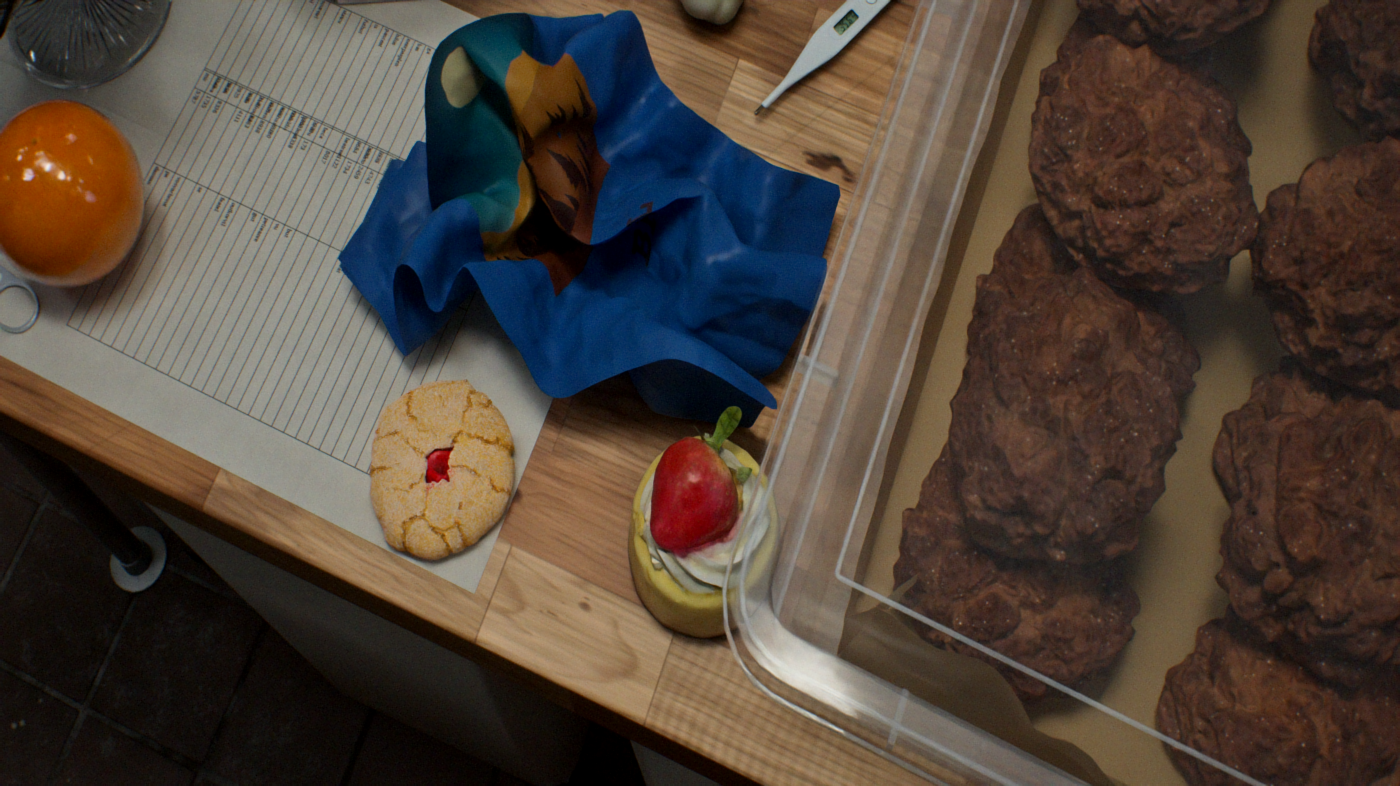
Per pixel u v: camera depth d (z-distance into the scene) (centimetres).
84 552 164.0
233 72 78.3
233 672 159.3
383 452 68.9
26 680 159.0
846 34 78.6
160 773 155.5
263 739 156.9
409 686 123.0
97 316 73.1
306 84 78.1
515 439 71.0
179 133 76.9
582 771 156.1
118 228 69.7
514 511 69.7
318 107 77.6
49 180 67.2
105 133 69.5
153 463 70.4
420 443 68.7
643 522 65.1
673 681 66.9
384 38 79.2
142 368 72.2
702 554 63.7
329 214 75.3
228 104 77.6
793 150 77.0
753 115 77.8
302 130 77.1
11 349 72.5
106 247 69.6
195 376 72.0
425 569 68.7
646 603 67.3
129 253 74.4
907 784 65.4
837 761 65.7
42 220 67.4
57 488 141.8
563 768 140.3
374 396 71.7
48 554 163.9
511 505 69.8
